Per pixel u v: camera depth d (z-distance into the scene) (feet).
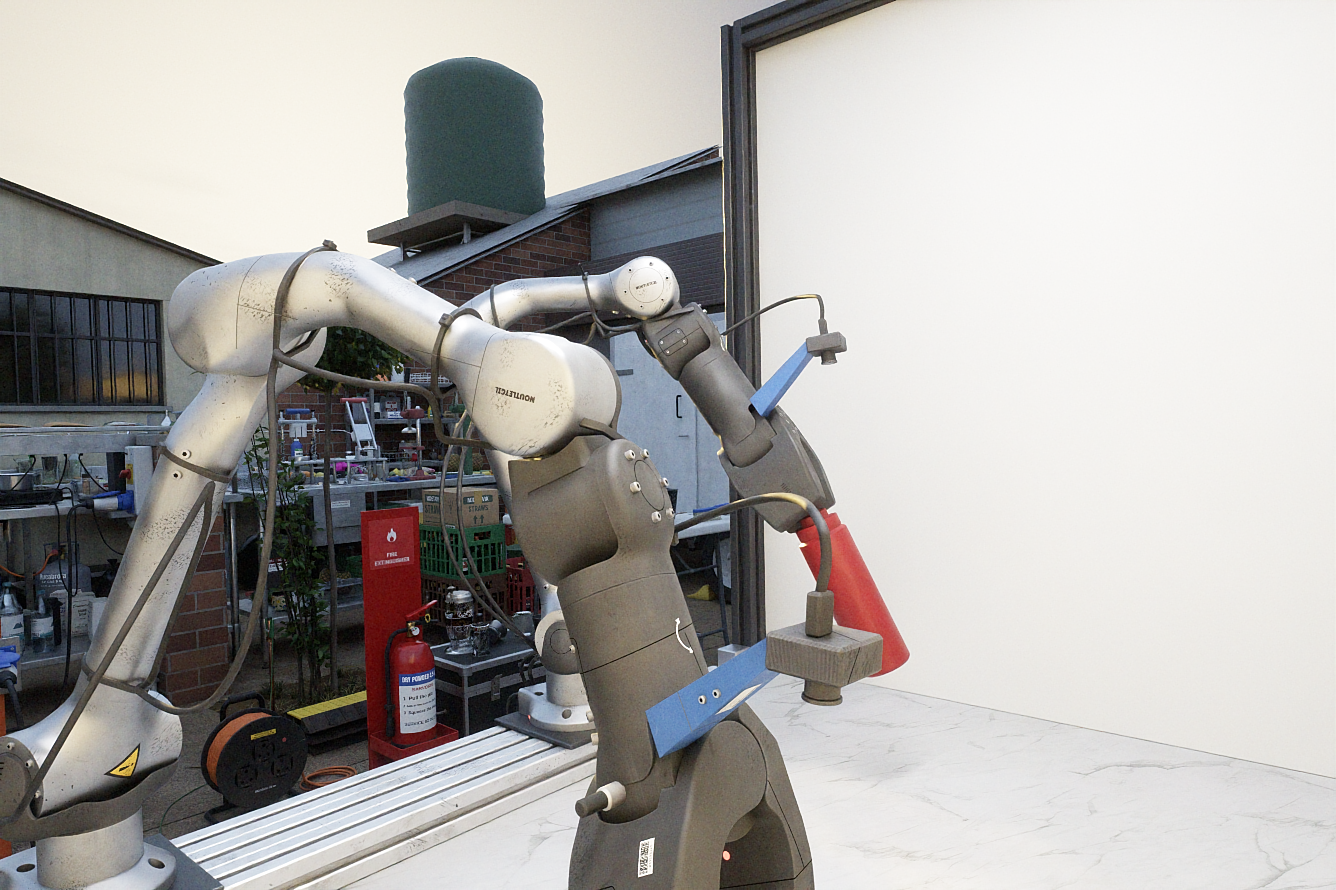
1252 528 3.028
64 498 13.215
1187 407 3.144
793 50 4.186
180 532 1.741
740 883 1.401
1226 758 3.091
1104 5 3.274
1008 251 3.546
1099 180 3.309
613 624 1.390
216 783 8.531
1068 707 3.460
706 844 1.225
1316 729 2.929
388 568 9.718
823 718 3.599
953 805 2.761
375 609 9.603
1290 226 2.923
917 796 2.833
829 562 1.123
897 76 3.837
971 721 3.526
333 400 24.113
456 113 34.448
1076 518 3.412
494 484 18.219
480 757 2.939
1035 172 3.464
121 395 20.525
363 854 2.407
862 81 3.950
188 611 12.333
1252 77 2.977
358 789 2.669
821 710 3.700
